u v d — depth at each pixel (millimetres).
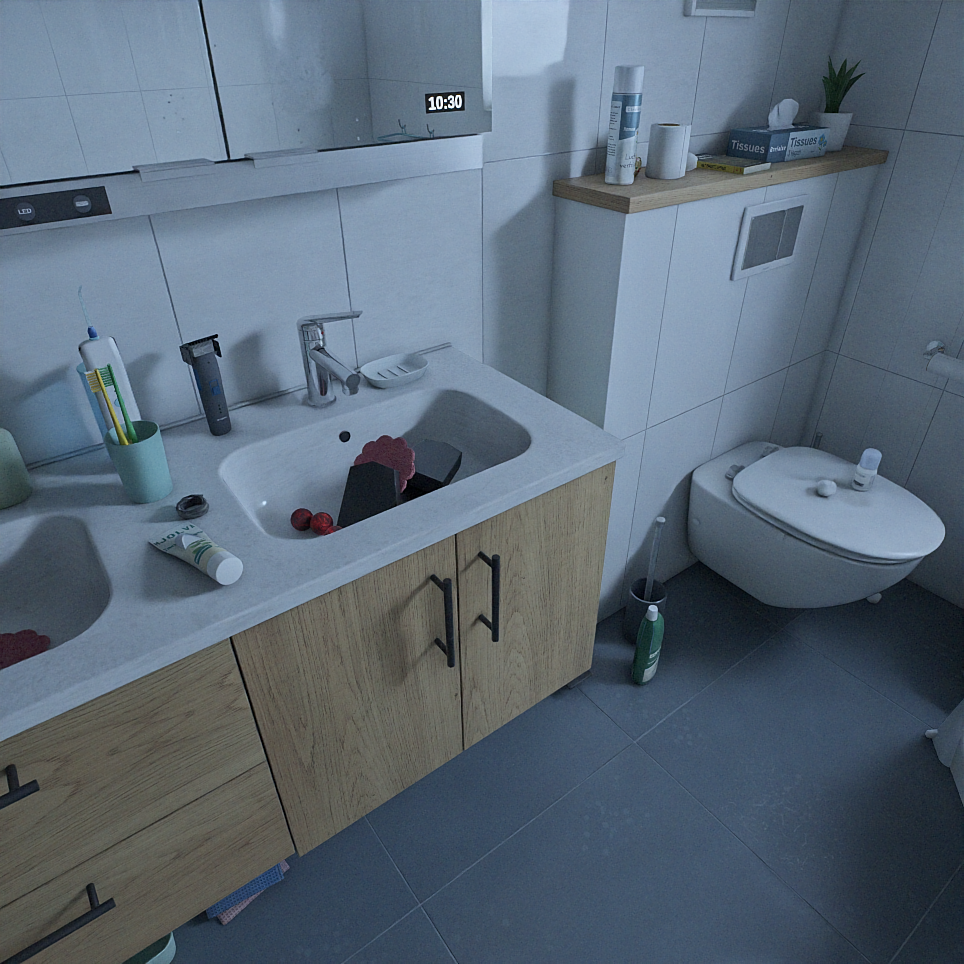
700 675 1763
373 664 964
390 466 1097
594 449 1058
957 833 1407
